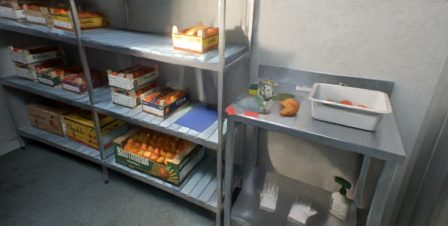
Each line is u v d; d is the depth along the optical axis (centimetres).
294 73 155.8
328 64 148.5
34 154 247.3
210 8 170.3
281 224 144.4
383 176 101.3
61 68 221.9
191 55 138.3
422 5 124.3
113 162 201.5
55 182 214.2
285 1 148.2
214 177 186.6
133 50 151.7
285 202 158.5
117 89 184.8
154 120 167.3
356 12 135.2
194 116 172.6
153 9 191.5
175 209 188.0
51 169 228.3
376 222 108.6
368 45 137.4
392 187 155.5
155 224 177.0
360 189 157.4
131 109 180.9
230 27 167.9
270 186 170.2
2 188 209.8
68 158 241.6
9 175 222.6
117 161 199.5
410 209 140.5
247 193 164.0
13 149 253.6
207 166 197.6
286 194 164.4
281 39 155.6
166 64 202.8
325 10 140.8
